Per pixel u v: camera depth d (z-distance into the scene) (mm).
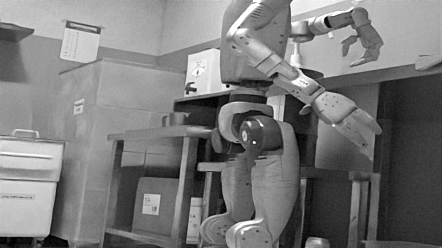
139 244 3081
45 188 2973
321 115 1402
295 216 2618
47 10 3662
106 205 2885
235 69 1548
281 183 1444
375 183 2183
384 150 2190
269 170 1438
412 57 2238
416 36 2239
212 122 3234
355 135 1404
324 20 1757
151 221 2745
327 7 2682
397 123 2243
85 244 2945
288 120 2171
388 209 2208
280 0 1467
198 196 2667
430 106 1838
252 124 1451
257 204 1471
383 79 1470
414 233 2097
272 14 1456
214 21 3478
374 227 2151
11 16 3555
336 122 1396
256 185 1456
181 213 2312
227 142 1666
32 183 2944
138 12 3956
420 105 1830
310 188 2496
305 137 2191
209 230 1628
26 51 3583
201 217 2277
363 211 2240
